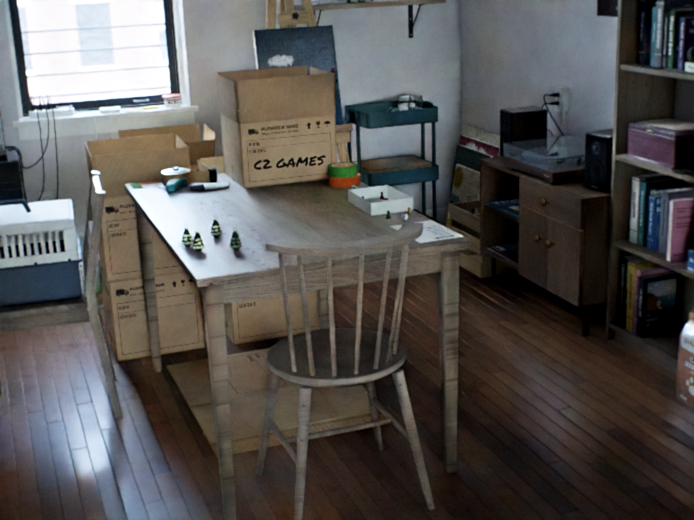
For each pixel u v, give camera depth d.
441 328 3.029
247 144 3.649
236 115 3.626
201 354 4.177
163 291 4.123
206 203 3.487
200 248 2.905
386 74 5.608
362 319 4.504
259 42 4.875
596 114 4.538
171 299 4.143
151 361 4.125
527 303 4.622
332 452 3.314
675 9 3.650
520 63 5.110
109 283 4.039
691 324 3.522
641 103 3.915
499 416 3.522
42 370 4.077
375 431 3.273
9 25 4.966
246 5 5.249
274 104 3.639
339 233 3.049
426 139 5.792
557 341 4.166
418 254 2.877
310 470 3.204
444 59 5.703
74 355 4.220
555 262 4.229
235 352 4.184
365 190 3.443
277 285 2.799
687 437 3.321
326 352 2.954
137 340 4.139
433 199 5.516
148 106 5.334
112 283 4.042
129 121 5.186
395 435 3.414
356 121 5.249
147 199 3.580
